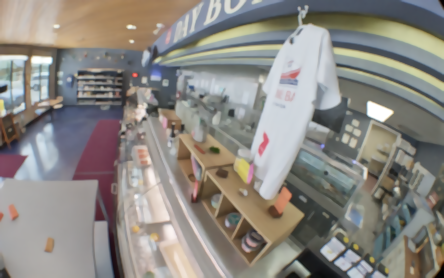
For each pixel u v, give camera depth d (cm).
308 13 80.1
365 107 245.4
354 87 155.3
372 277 13.2
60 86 451.3
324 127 186.7
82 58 472.5
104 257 90.0
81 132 340.6
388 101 115.6
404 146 204.8
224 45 145.9
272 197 50.5
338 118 164.9
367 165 528.0
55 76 415.4
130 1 106.2
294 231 176.0
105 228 121.3
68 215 66.4
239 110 371.6
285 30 83.3
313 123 213.8
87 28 183.3
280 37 87.8
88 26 172.1
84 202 84.6
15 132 155.5
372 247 130.6
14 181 48.9
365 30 38.9
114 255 110.5
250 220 44.9
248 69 338.1
